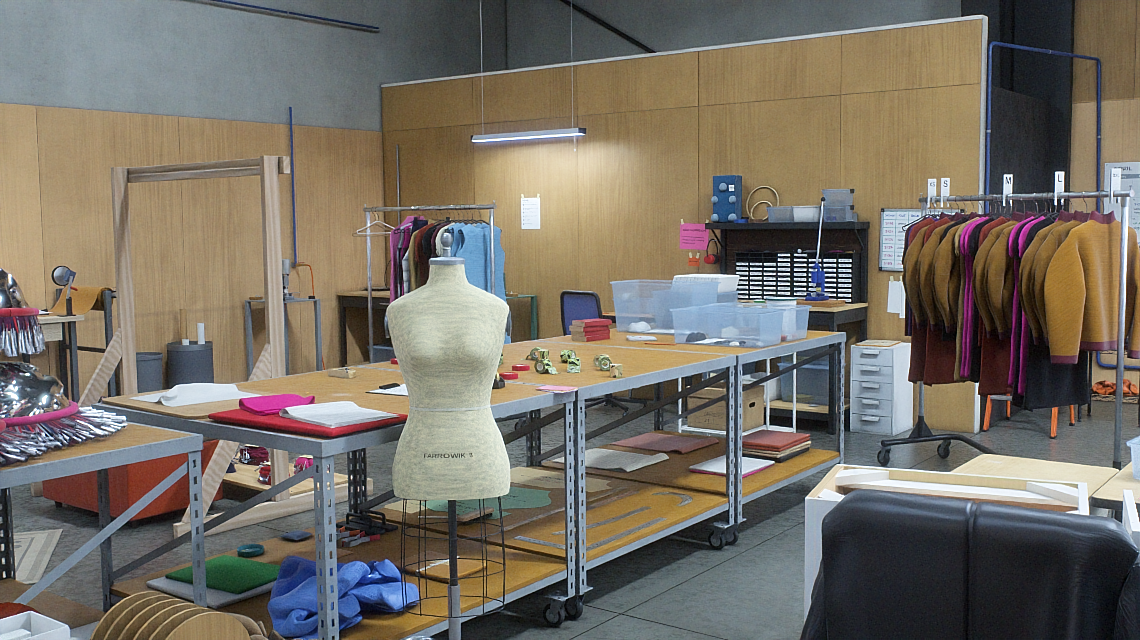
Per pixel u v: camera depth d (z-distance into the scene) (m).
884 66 8.135
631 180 9.527
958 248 6.295
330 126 10.760
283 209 10.342
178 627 1.808
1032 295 5.707
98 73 8.860
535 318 10.190
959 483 2.875
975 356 6.263
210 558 4.340
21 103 8.385
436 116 10.822
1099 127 9.071
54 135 8.585
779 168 8.695
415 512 4.992
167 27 9.326
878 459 6.975
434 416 3.333
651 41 11.593
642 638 4.133
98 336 8.942
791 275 8.512
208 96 9.668
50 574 3.011
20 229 8.407
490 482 3.359
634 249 9.562
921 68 7.975
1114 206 9.065
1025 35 9.287
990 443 7.591
